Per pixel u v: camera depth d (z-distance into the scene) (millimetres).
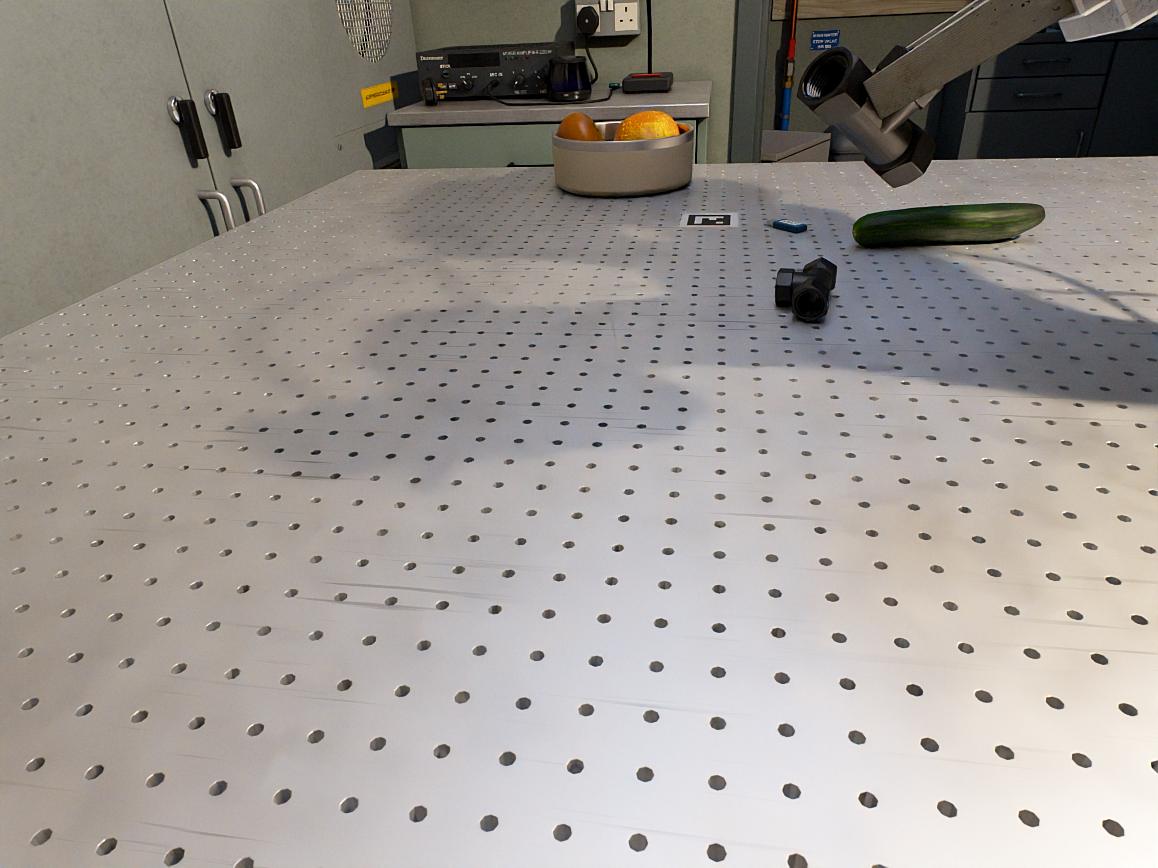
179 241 1026
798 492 414
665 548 377
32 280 806
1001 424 467
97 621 349
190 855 249
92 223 881
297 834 253
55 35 822
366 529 402
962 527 380
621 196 1053
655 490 422
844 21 2990
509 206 1043
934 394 506
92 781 275
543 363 579
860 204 963
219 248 922
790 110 3178
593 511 407
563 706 295
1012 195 968
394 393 545
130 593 365
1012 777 260
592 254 825
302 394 551
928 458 438
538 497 421
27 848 253
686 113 1405
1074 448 440
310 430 502
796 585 349
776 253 797
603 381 546
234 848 250
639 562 368
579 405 515
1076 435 452
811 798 256
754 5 1682
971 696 290
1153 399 486
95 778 276
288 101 1274
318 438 492
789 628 325
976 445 447
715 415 494
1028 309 633
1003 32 316
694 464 443
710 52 1751
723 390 525
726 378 541
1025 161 1148
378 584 363
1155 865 232
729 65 1758
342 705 300
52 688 315
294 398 545
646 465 445
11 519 426
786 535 381
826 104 348
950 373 532
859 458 441
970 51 323
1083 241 785
